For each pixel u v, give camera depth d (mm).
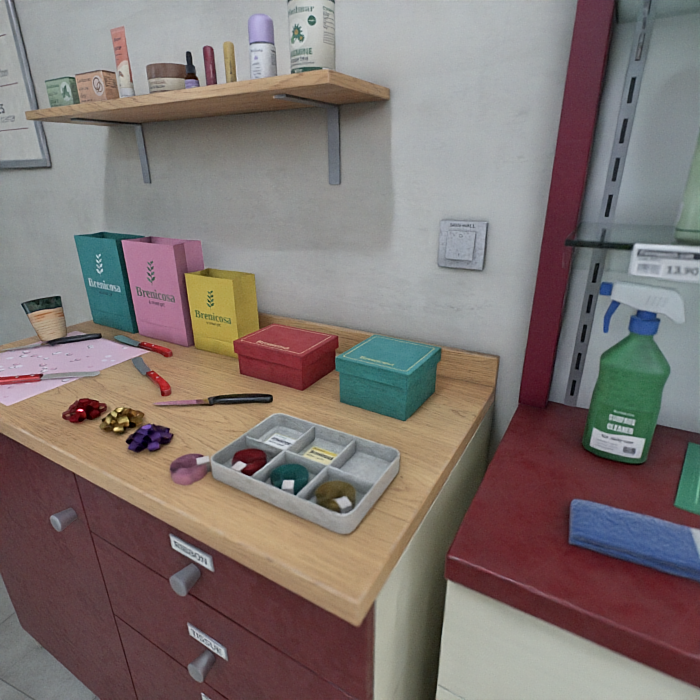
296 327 1061
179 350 1053
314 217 958
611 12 567
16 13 1236
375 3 761
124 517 685
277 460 614
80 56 1163
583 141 625
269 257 1057
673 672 396
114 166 1233
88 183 1315
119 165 1221
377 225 890
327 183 917
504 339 833
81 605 930
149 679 863
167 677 810
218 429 728
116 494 628
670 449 663
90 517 754
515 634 492
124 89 895
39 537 927
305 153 920
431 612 727
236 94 721
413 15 737
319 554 489
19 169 1477
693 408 694
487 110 727
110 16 1068
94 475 645
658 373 575
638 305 577
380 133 828
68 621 1014
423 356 774
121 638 869
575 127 624
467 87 731
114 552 750
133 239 1084
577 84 608
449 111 756
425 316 900
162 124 1094
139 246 1041
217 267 1155
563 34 646
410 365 739
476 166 762
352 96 753
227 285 943
